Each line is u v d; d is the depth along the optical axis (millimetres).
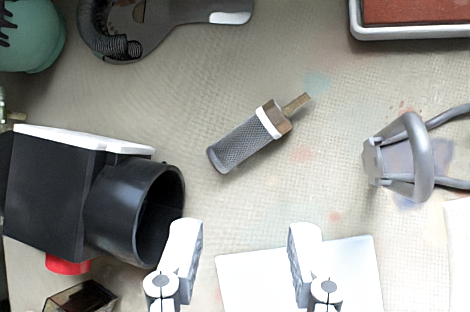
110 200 216
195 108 284
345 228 257
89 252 231
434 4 228
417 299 244
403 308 246
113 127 302
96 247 229
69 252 221
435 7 228
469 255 235
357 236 251
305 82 263
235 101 276
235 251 276
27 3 262
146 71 294
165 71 290
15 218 233
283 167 267
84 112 309
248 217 274
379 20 237
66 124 314
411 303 245
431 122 236
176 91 288
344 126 257
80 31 288
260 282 261
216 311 280
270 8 269
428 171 103
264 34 270
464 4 223
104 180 223
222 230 279
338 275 248
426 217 243
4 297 1157
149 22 291
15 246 331
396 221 248
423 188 106
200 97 283
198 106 283
